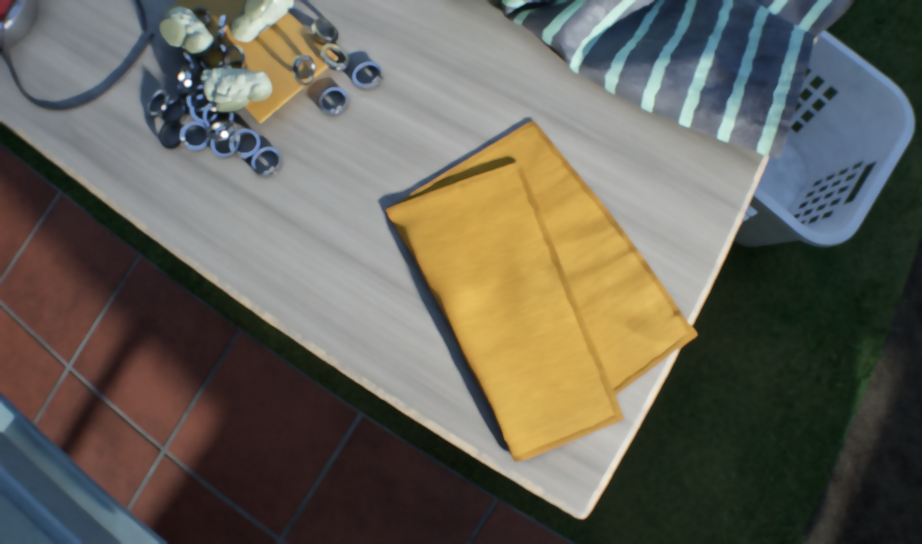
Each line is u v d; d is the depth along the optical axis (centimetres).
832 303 109.4
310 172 40.2
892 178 115.8
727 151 39.5
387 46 42.6
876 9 127.6
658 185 39.0
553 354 36.1
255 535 102.5
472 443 35.2
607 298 37.0
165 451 107.1
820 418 103.7
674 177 39.1
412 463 105.2
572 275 37.5
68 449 107.4
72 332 113.8
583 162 39.6
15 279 117.5
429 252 37.5
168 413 108.9
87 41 44.4
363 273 38.2
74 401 110.0
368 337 37.1
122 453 107.0
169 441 107.6
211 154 40.9
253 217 39.5
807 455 102.0
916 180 115.5
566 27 39.6
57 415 109.3
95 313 114.7
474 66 41.8
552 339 36.4
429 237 38.0
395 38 42.7
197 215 39.7
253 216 39.5
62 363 112.3
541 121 40.5
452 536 101.5
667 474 102.8
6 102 43.3
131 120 42.0
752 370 106.9
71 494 61.5
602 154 39.7
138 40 44.0
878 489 99.5
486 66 41.8
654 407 106.1
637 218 38.4
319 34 41.2
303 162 40.4
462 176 39.5
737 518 99.8
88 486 61.7
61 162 41.5
